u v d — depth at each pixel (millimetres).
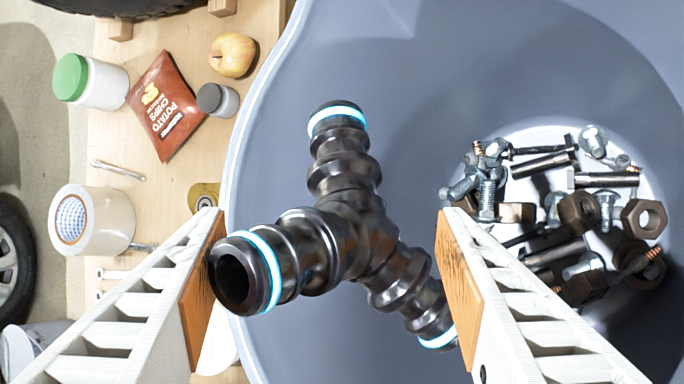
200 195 760
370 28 292
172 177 886
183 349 90
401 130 394
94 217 832
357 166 132
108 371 69
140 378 69
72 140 2148
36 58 2312
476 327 91
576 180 424
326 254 111
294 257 102
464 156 456
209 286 106
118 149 950
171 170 888
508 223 441
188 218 866
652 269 373
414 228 459
